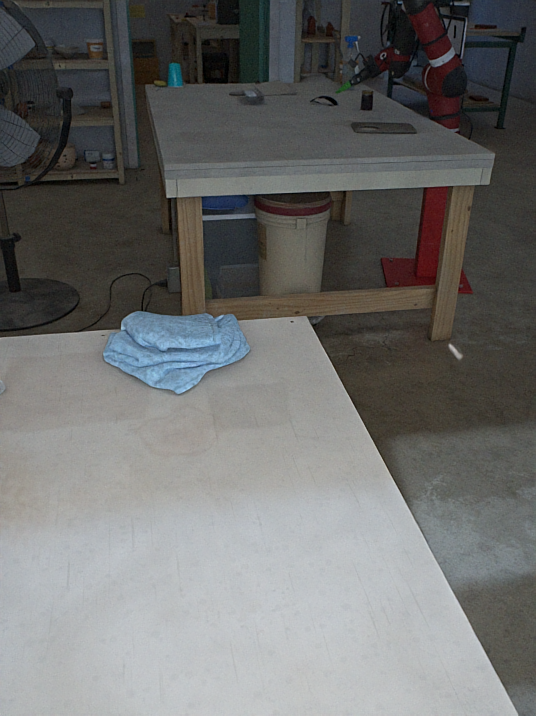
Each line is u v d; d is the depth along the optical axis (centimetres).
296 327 137.1
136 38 889.1
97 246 396.8
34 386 117.2
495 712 67.5
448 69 292.4
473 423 250.2
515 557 194.3
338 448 103.5
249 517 90.5
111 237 409.7
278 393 116.3
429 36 285.0
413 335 308.1
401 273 365.4
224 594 79.5
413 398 263.9
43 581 80.8
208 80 703.1
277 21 511.0
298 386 118.3
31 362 124.0
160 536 87.3
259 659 72.2
